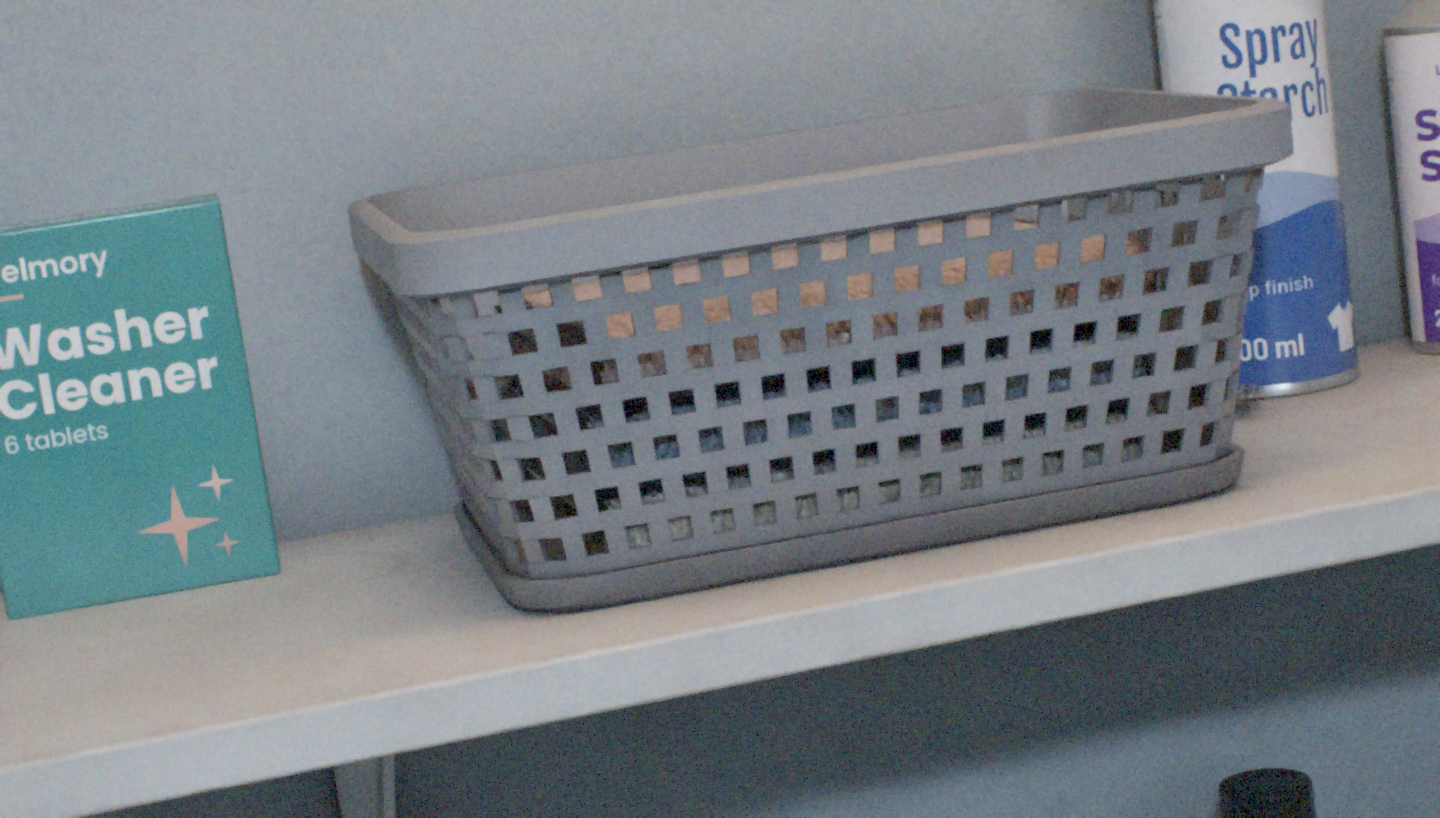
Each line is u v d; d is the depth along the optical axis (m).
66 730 0.842
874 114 1.130
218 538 1.022
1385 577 1.215
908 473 0.915
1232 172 0.902
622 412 0.886
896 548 0.917
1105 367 0.937
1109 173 0.890
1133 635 1.189
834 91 1.125
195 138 1.065
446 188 1.062
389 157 1.084
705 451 0.899
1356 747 1.222
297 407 1.088
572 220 0.859
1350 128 1.183
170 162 1.064
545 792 1.134
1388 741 1.226
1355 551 0.908
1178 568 0.894
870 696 1.163
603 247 0.861
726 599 0.892
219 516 1.021
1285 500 0.921
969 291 0.900
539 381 0.877
